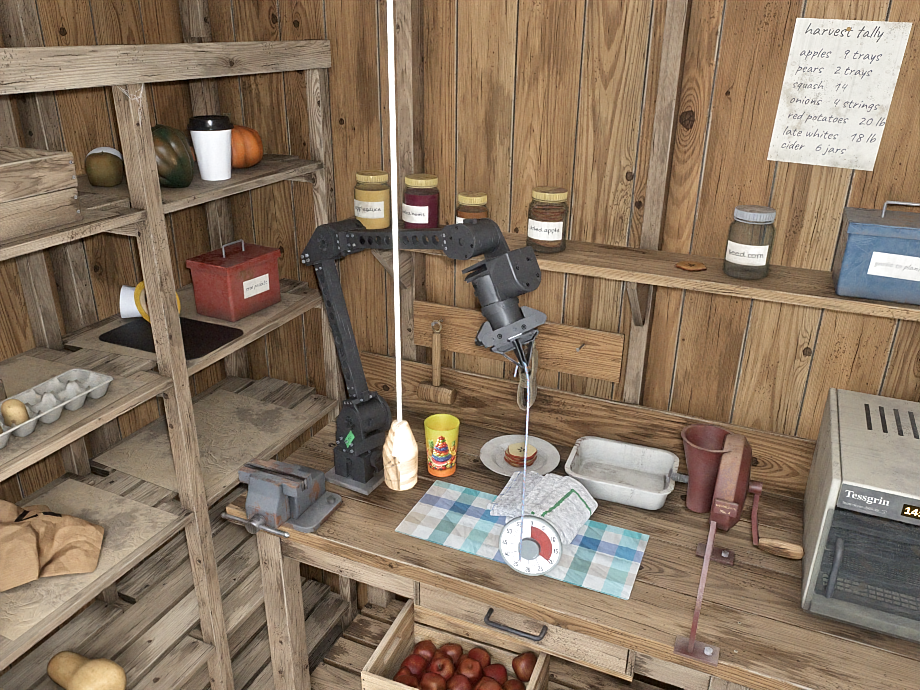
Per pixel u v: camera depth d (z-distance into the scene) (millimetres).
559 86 1600
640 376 1699
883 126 1385
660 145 1500
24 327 1631
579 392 1849
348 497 1632
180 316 1741
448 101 1713
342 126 1849
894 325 1502
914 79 1341
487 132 1702
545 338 1747
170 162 1430
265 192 2018
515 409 1852
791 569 1431
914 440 1322
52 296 1563
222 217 1997
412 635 2051
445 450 1678
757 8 1400
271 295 1805
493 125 1691
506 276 1156
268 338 2206
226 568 1963
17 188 1124
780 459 1621
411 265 1840
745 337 1639
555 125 1633
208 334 1638
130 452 1782
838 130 1417
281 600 1698
